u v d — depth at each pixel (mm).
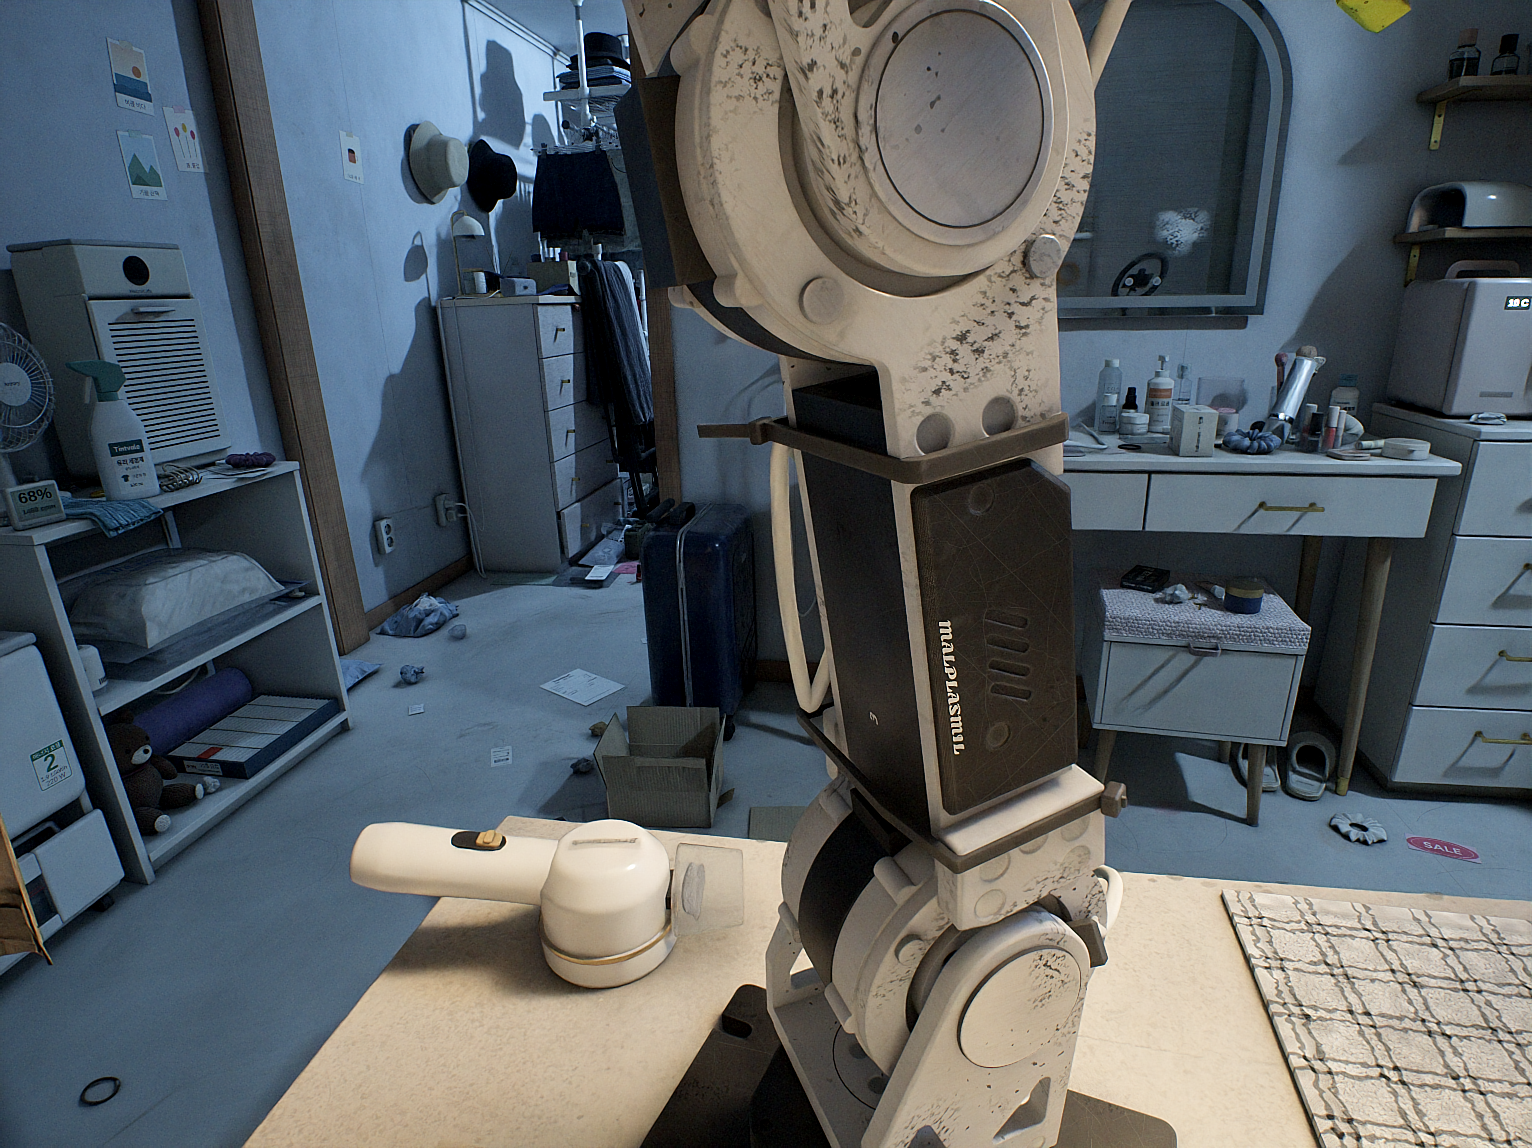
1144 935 391
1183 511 1546
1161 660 1549
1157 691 1571
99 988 1291
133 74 1839
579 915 359
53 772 1348
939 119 124
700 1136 292
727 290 141
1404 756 1634
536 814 1743
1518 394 1485
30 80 1614
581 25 3289
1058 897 210
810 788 1809
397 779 1886
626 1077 327
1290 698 1505
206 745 1857
